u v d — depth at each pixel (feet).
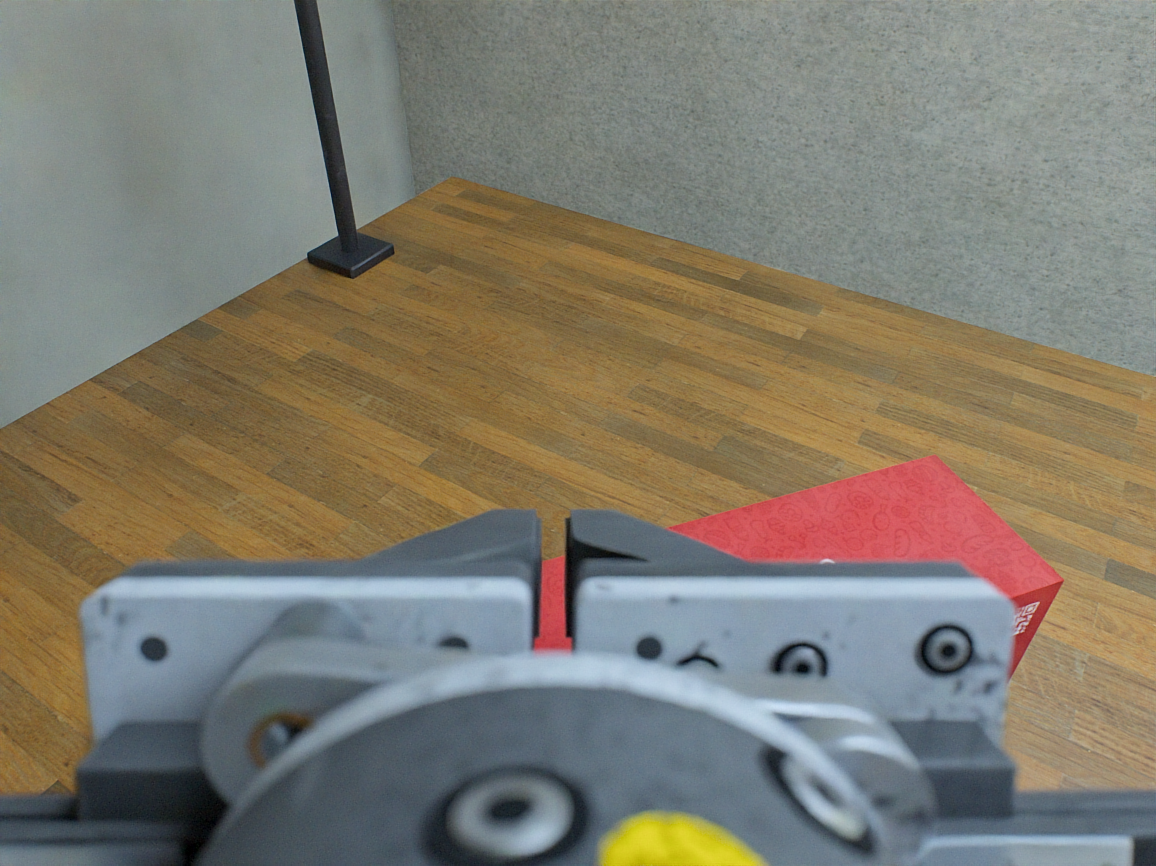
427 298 2.601
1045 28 2.658
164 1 3.039
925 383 2.269
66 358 3.177
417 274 2.711
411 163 4.420
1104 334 3.051
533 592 0.464
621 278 2.690
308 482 1.982
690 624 0.276
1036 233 2.991
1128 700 1.544
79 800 0.254
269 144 3.628
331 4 3.658
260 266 3.807
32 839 0.249
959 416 2.163
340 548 1.826
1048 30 2.657
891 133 3.070
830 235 3.403
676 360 2.351
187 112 3.258
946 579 0.290
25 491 1.961
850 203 3.289
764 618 0.276
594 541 0.447
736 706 0.194
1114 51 2.597
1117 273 2.922
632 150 3.677
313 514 1.903
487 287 2.650
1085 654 1.619
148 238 3.296
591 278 2.691
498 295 2.613
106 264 3.186
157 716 0.278
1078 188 2.846
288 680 0.214
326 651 0.224
